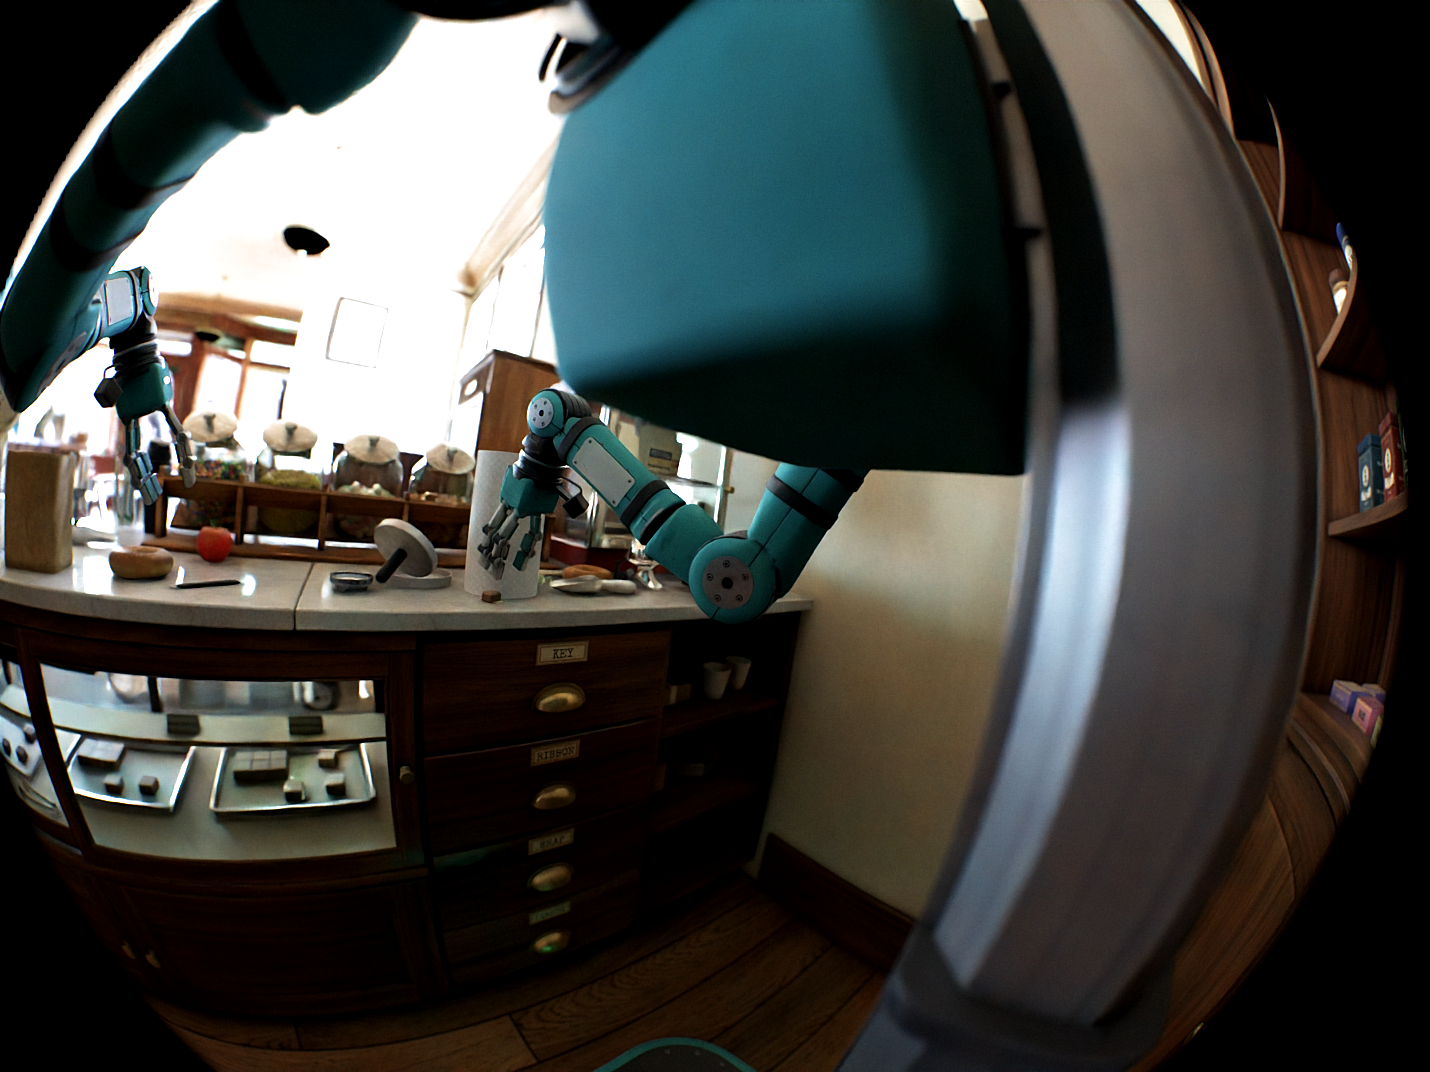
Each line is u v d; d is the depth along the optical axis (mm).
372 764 781
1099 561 95
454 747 588
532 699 665
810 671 1118
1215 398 70
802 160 88
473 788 608
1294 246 261
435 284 4712
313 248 2579
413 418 4814
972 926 104
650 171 117
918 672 905
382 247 4181
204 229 3104
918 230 80
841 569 1079
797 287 104
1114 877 74
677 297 131
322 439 4181
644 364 156
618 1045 587
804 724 1113
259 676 420
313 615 451
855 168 82
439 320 4840
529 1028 590
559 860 715
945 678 857
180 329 5010
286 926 403
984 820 118
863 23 64
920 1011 88
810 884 1004
